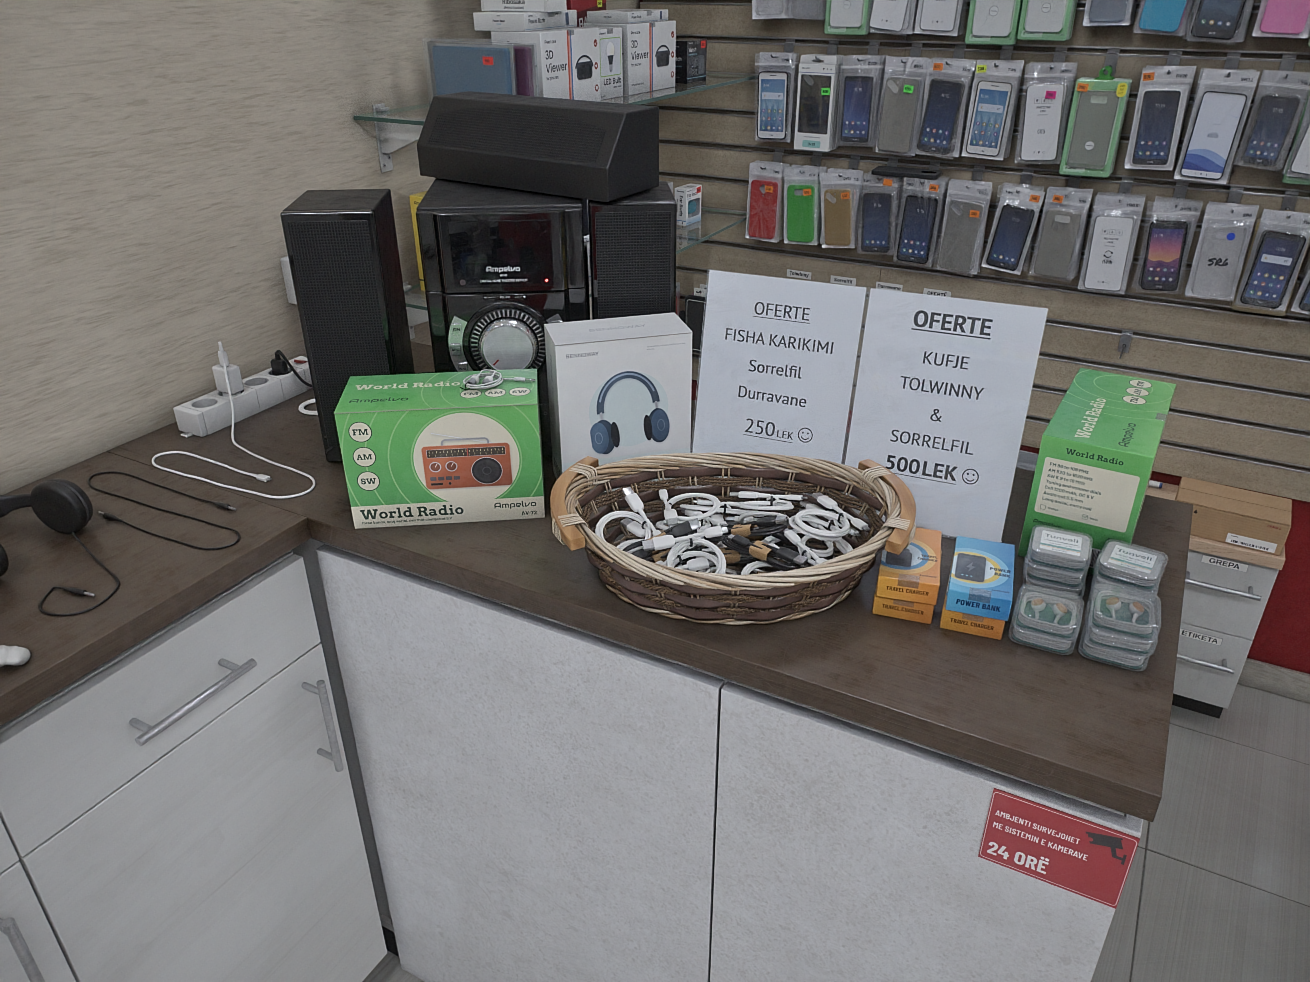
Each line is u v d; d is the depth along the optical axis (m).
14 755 1.025
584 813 1.306
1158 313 2.221
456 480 1.249
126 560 1.199
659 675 1.120
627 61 1.992
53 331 1.374
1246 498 2.157
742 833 1.168
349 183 1.792
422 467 1.234
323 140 1.716
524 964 1.561
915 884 1.066
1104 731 0.927
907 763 0.997
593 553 1.086
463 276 1.301
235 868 1.353
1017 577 1.162
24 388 1.356
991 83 2.107
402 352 1.427
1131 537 1.122
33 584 1.153
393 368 1.366
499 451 1.236
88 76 1.336
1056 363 2.379
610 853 1.316
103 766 1.125
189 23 1.447
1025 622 1.036
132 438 1.521
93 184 1.376
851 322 1.223
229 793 1.311
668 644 1.068
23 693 0.997
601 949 1.431
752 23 2.381
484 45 1.624
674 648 1.066
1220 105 1.922
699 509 1.229
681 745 1.153
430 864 1.569
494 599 1.180
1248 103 1.905
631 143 1.290
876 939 1.134
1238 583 2.171
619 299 1.360
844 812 1.071
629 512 1.184
